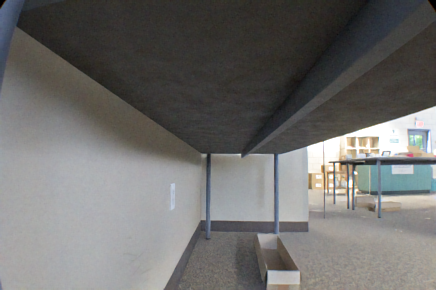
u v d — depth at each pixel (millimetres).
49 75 278
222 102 472
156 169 759
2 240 204
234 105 492
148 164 680
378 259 1297
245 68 313
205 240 1783
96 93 397
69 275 314
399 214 2646
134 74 333
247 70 319
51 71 281
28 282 233
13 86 221
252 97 437
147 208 673
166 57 282
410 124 7123
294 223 2031
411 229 1912
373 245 1567
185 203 1301
